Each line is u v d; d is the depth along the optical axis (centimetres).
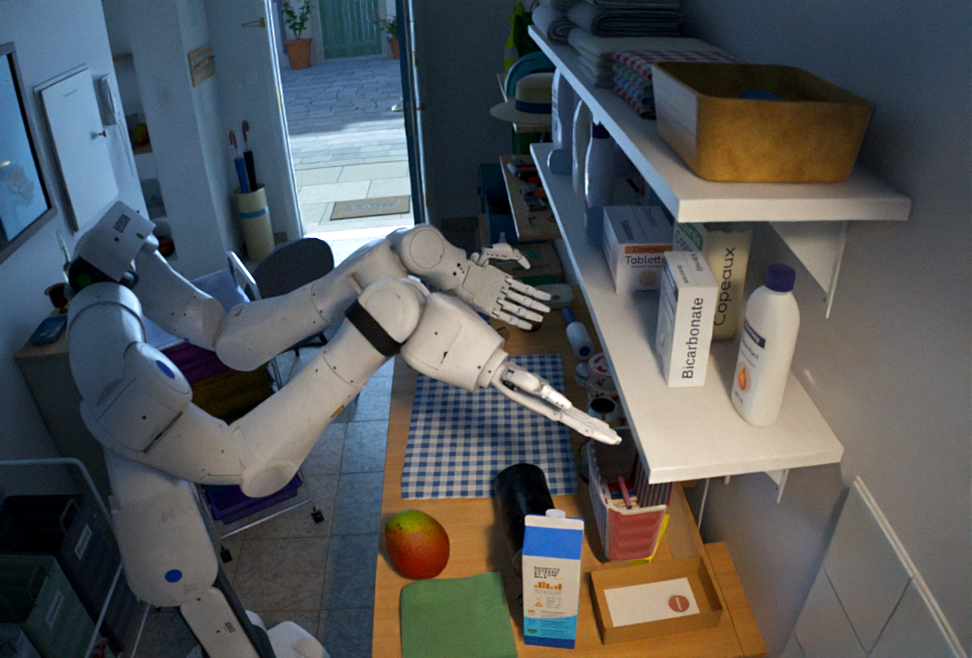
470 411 159.4
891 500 69.8
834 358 81.6
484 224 361.8
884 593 69.6
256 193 421.4
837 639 80.4
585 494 137.1
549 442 149.7
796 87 75.0
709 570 120.0
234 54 392.0
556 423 154.8
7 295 193.7
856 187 64.3
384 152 633.8
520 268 317.4
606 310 108.4
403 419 158.0
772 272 74.9
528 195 239.9
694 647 106.8
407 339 95.9
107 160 260.0
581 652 107.2
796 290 90.7
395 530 113.9
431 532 115.1
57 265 225.5
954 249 56.4
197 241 410.8
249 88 405.6
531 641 107.8
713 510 131.7
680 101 65.0
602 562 122.7
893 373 68.6
